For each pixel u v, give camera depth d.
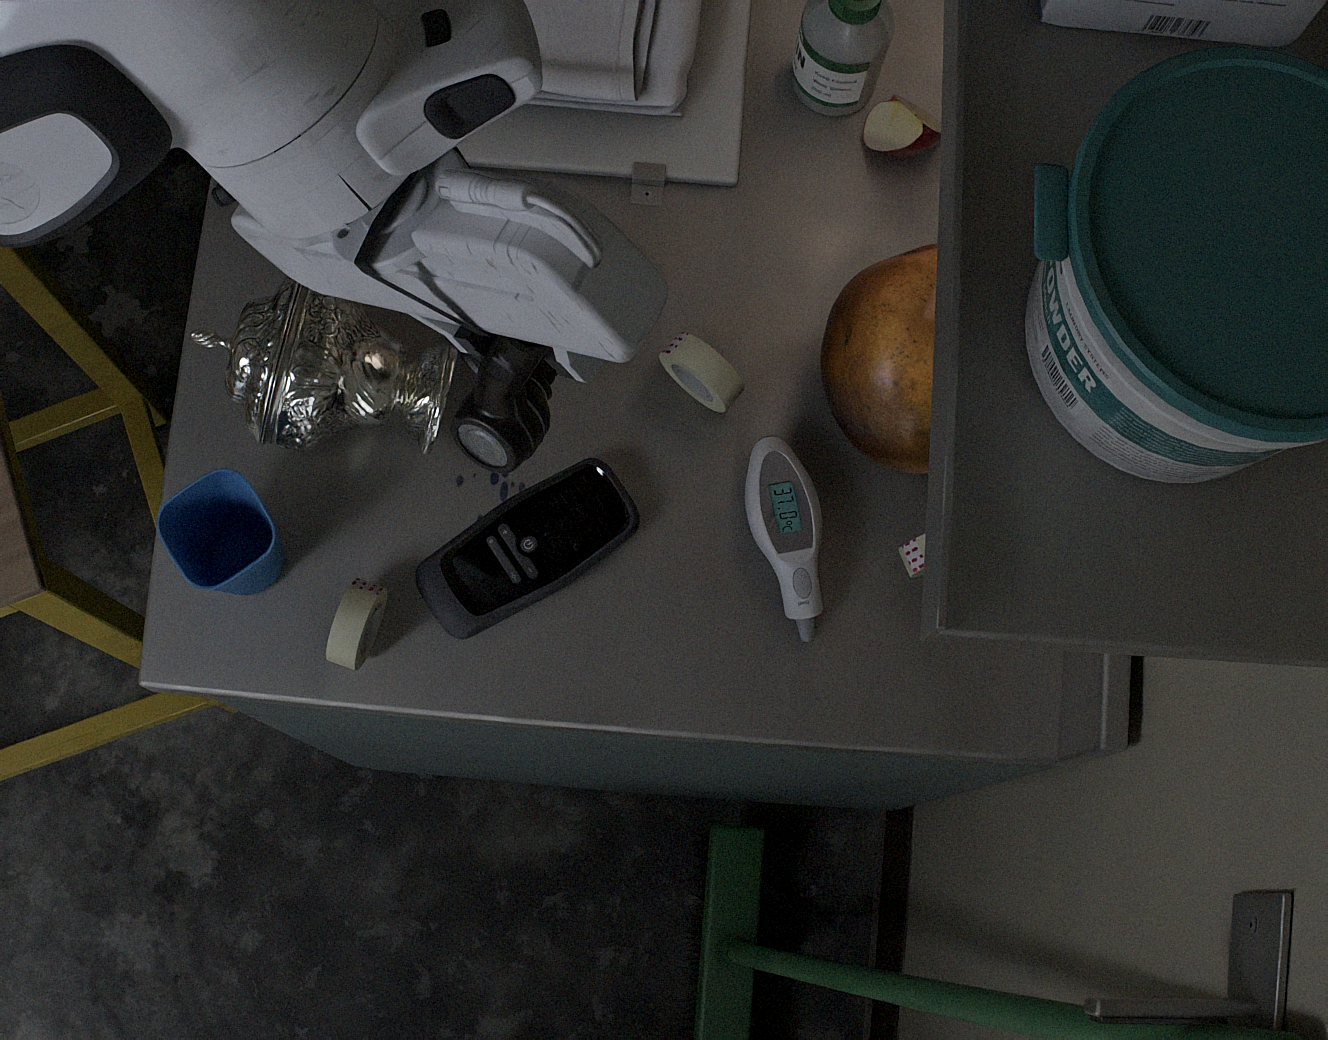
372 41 0.619
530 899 1.952
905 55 1.228
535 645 1.130
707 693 1.129
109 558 2.007
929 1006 1.157
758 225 1.195
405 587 1.133
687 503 1.153
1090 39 0.753
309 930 1.932
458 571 1.116
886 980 1.260
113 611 1.384
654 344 1.174
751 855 1.869
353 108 0.617
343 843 1.955
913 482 1.164
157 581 1.126
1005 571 0.701
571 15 1.174
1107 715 1.037
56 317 1.614
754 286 1.186
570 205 0.633
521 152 1.185
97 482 2.025
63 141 0.579
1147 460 0.677
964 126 0.724
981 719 1.133
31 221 0.606
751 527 1.128
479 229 0.655
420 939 1.937
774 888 1.968
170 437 1.146
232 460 1.145
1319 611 0.704
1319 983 0.722
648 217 1.193
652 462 1.158
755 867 1.867
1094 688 1.059
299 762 1.971
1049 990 1.193
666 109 1.181
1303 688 0.787
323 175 0.627
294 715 1.246
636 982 1.939
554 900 1.954
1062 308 0.641
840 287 1.189
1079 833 1.164
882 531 1.156
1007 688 1.138
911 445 1.090
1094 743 1.046
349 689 1.118
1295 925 0.760
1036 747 1.131
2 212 0.601
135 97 0.581
